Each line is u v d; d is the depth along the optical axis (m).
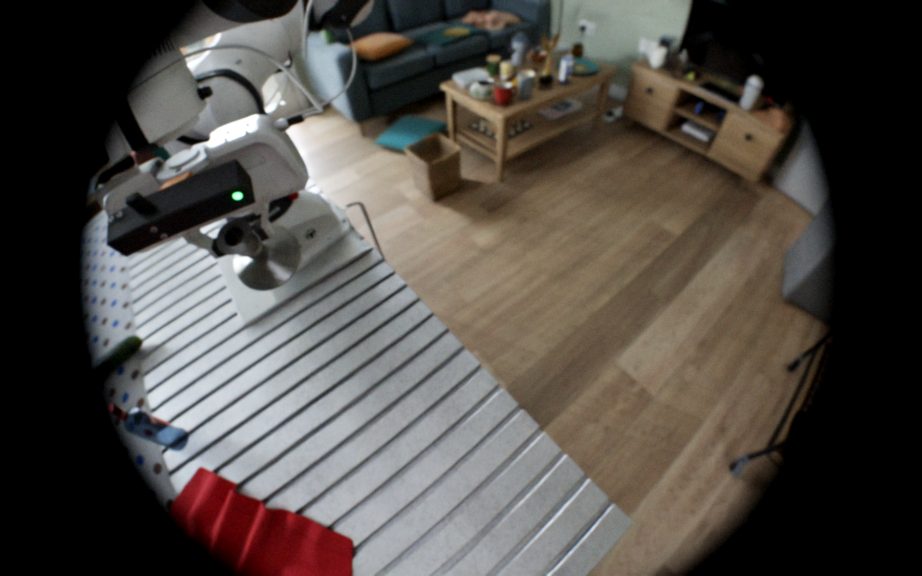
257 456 0.459
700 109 1.815
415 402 0.502
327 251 0.686
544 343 1.328
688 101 1.961
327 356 0.555
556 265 1.564
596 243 1.633
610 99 2.549
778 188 1.819
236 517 0.392
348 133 2.414
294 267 0.403
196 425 0.487
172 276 0.689
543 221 1.745
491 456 0.450
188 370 0.547
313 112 0.299
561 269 1.548
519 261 1.590
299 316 0.607
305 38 0.368
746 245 1.575
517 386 1.230
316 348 0.578
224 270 0.671
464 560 0.375
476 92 1.757
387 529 0.409
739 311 1.352
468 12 2.691
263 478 0.440
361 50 2.061
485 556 0.377
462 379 0.521
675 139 1.997
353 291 0.635
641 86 1.970
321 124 2.536
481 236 1.704
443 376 0.524
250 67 0.437
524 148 1.903
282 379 0.533
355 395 0.513
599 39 2.394
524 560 0.371
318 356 0.556
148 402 0.508
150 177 0.258
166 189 0.233
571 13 2.444
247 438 0.475
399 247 1.688
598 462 1.054
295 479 0.450
